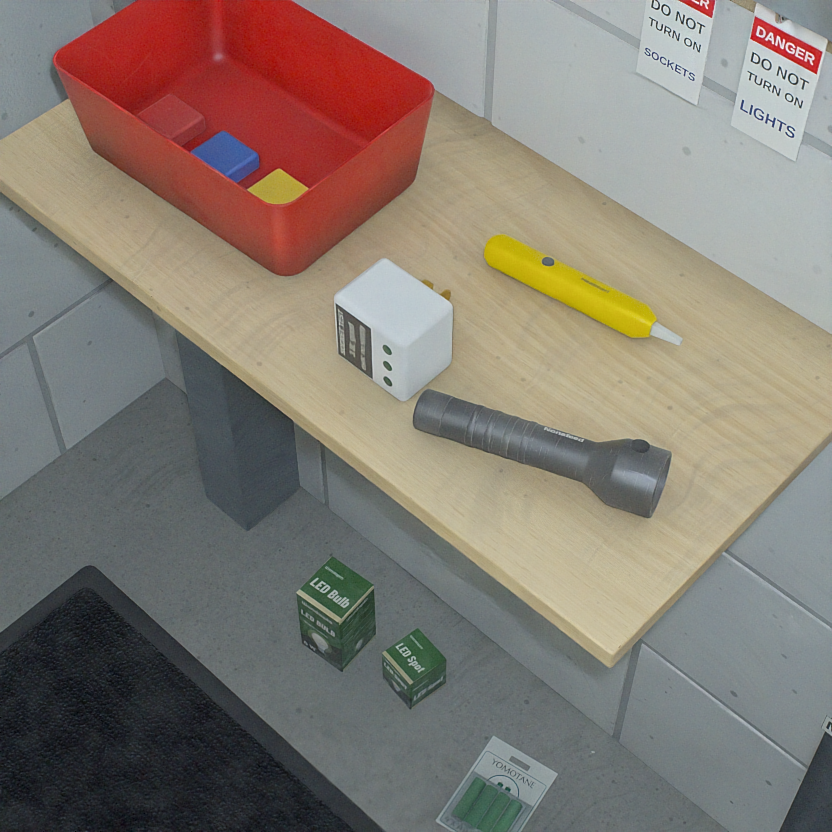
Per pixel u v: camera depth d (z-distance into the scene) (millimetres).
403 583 1821
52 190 1145
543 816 1644
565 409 1019
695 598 1394
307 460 1837
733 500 975
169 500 1894
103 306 1827
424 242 1113
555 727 1708
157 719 1707
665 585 936
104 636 1771
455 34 1156
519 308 1074
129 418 1972
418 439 1004
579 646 1618
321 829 1629
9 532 1865
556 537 957
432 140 1179
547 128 1145
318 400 1024
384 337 982
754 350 1051
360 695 1731
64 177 1154
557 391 1029
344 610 1670
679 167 1068
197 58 1217
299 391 1028
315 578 1694
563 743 1696
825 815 1289
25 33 1500
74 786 1659
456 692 1734
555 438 964
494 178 1153
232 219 1069
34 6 1489
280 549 1850
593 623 920
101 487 1906
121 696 1724
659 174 1087
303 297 1080
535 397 1025
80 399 1895
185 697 1723
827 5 783
